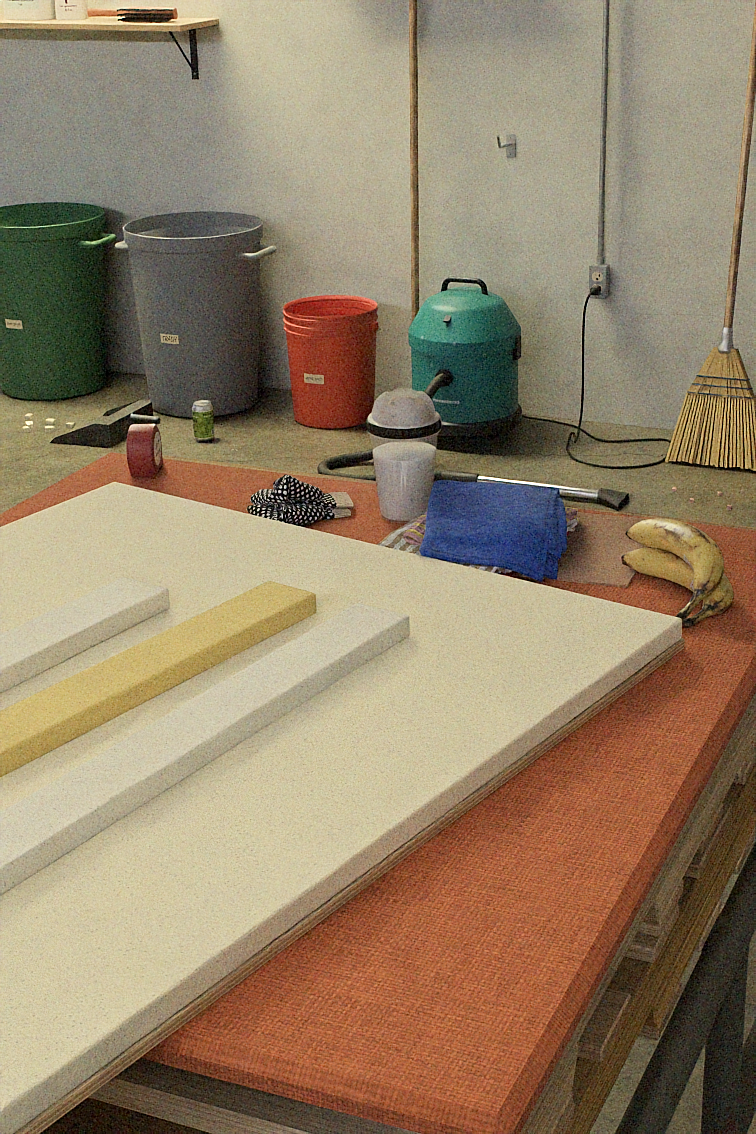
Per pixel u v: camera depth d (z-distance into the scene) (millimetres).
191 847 1510
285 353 6049
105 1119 1639
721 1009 1963
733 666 1904
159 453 2553
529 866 1538
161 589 1982
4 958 1363
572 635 1899
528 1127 1364
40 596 2036
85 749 1682
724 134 5183
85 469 2576
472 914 1471
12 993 1321
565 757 1722
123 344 6309
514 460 5323
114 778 1577
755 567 2164
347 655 1814
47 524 2258
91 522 2261
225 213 5927
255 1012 1353
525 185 5487
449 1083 1269
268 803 1577
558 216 5479
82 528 2241
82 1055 1254
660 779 1677
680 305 5418
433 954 1419
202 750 1638
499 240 5586
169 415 5832
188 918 1409
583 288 5527
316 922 1460
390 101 5574
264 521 2249
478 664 1837
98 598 1962
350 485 2483
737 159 5193
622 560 2159
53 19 5825
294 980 1391
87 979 1335
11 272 5847
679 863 1750
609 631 1907
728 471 5182
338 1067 1289
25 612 1994
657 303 5445
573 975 1388
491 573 2068
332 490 2465
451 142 5538
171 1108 1486
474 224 5602
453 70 5454
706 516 4837
